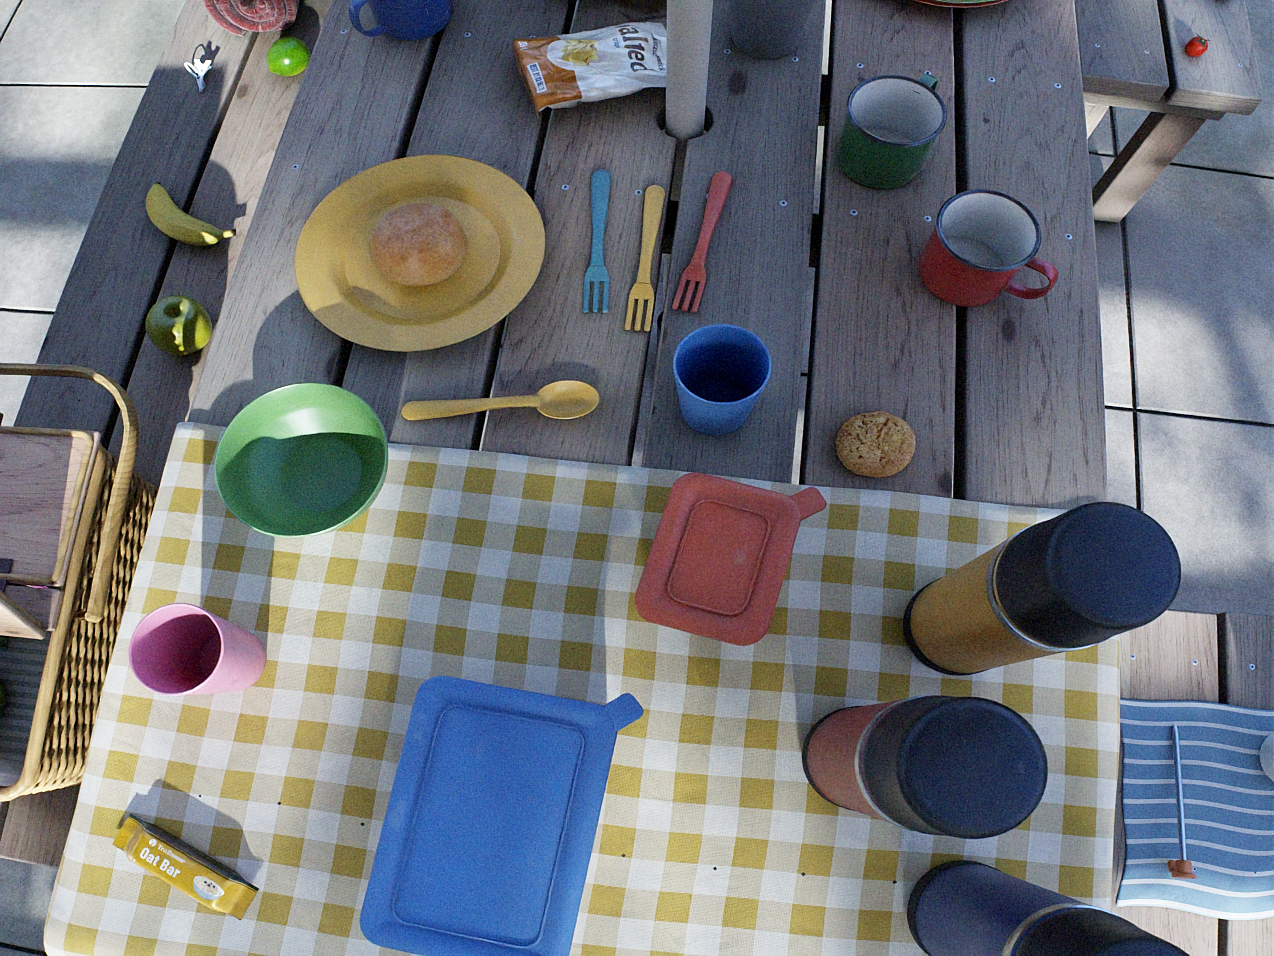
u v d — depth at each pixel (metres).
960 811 0.442
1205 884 0.956
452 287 0.859
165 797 0.723
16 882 1.391
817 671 0.748
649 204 0.879
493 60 0.949
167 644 0.708
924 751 0.452
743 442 0.810
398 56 0.954
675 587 0.709
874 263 0.863
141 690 0.747
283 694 0.749
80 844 0.708
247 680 0.730
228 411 0.829
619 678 0.749
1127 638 1.044
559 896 0.630
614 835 0.711
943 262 0.800
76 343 1.189
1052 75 0.933
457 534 0.788
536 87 0.894
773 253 0.868
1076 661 0.740
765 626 0.695
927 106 0.849
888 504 0.789
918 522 0.784
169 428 1.148
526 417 0.821
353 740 0.736
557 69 0.891
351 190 0.880
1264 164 1.773
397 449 0.813
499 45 0.955
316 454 0.808
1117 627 0.472
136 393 1.164
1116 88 1.315
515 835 0.645
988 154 0.901
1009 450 0.803
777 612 0.763
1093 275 0.857
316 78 0.948
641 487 0.798
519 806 0.651
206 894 0.681
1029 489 0.792
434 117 0.926
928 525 0.783
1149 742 1.006
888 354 0.834
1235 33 1.324
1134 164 1.544
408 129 0.940
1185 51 1.312
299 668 0.755
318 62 0.955
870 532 0.782
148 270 1.221
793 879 0.698
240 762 0.732
